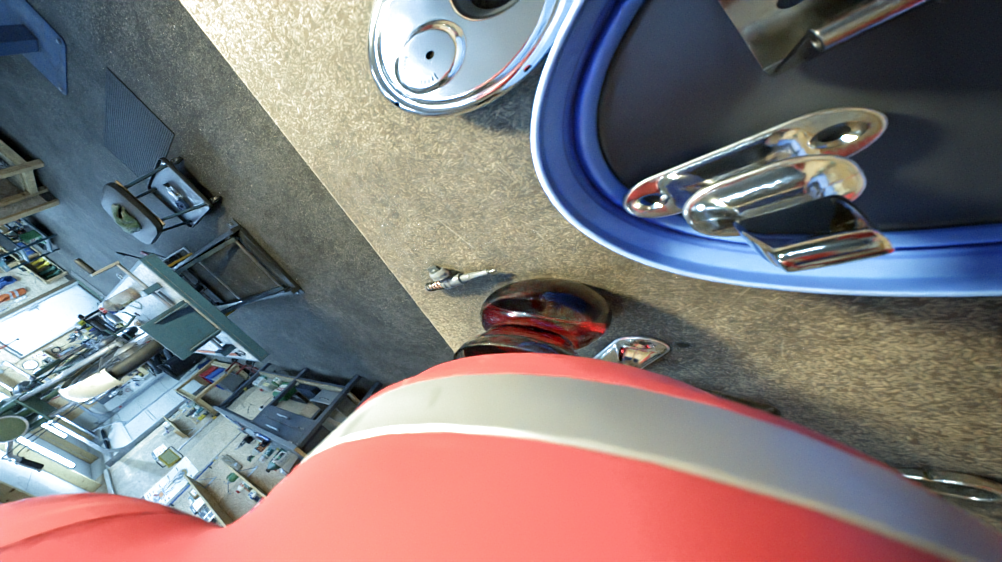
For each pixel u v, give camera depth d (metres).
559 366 0.073
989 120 0.083
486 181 0.164
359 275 1.544
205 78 1.126
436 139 0.161
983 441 0.140
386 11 0.117
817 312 0.136
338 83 0.165
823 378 0.154
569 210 0.130
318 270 1.696
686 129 0.113
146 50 1.165
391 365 2.120
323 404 2.782
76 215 3.185
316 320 2.184
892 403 0.147
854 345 0.138
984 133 0.085
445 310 0.258
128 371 1.089
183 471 3.518
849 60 0.087
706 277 0.122
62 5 1.206
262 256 1.830
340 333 2.146
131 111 1.473
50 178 2.746
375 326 1.838
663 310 0.168
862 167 0.100
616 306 0.180
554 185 0.129
